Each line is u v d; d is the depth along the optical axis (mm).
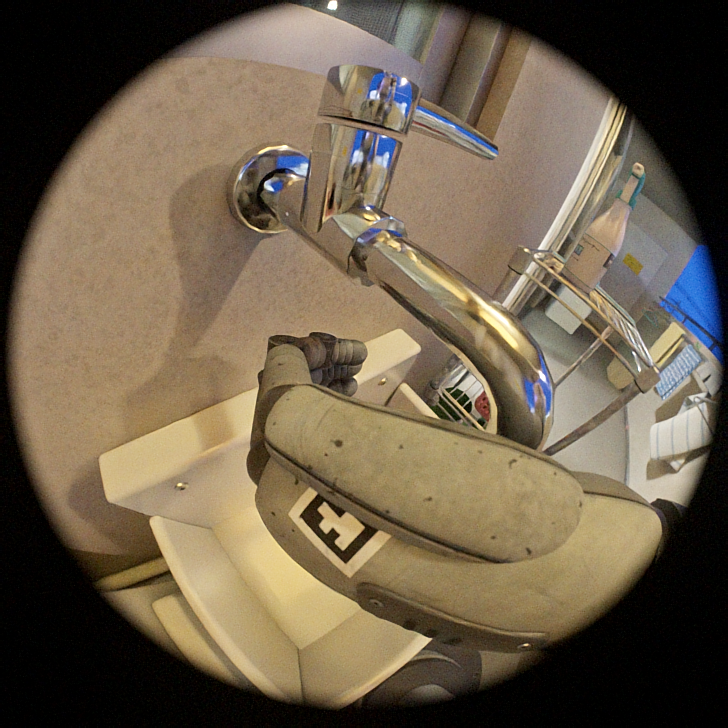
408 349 298
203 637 154
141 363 115
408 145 131
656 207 1575
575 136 253
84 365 83
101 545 174
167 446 148
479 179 203
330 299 201
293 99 74
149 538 271
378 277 64
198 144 66
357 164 54
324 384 122
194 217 89
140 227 73
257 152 82
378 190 63
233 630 113
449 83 145
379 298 249
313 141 56
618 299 2653
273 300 162
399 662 108
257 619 175
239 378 191
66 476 95
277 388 52
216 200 91
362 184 59
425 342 458
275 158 87
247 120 71
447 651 362
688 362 695
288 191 79
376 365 267
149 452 138
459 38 100
